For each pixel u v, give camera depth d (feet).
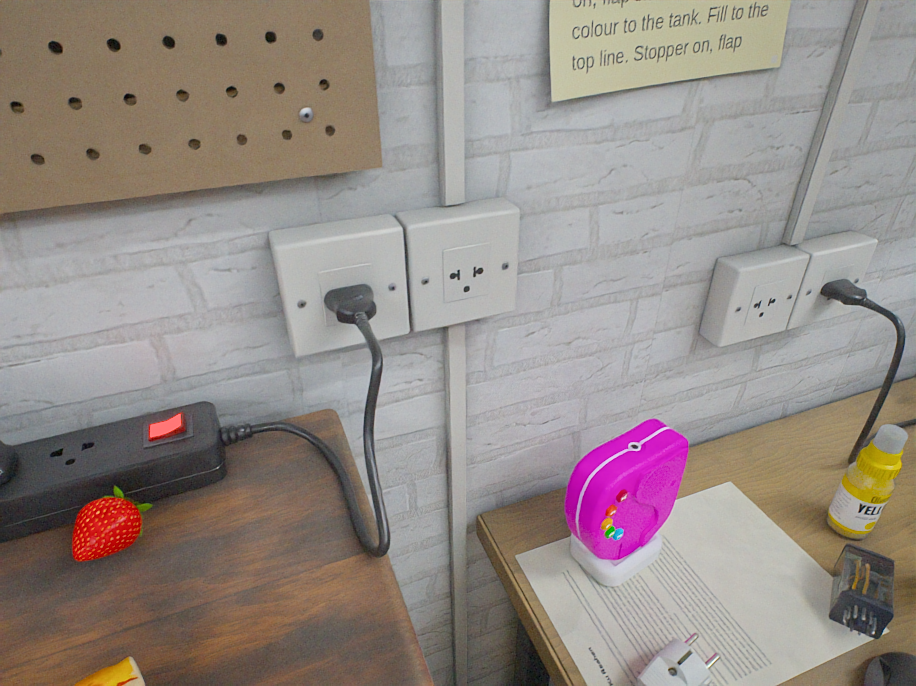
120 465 1.202
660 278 1.789
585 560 1.769
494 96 1.320
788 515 1.958
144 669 0.968
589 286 1.703
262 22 1.031
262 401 1.500
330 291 1.293
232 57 1.041
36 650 0.999
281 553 1.150
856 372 2.467
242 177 1.146
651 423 1.686
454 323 1.473
